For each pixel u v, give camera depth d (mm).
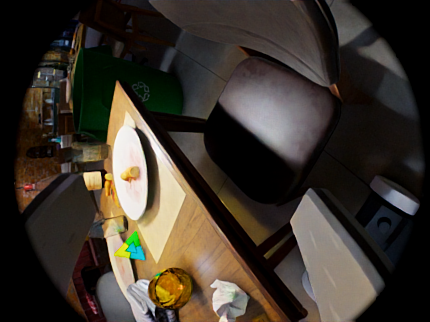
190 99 1498
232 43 421
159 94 1384
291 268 982
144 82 1292
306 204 64
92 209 64
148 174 455
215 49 1261
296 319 214
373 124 682
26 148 4760
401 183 621
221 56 1228
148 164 451
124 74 1186
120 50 1442
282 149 497
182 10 345
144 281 525
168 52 1689
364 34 650
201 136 1436
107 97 1116
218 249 294
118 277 764
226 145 634
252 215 1149
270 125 520
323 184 845
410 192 595
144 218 497
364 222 572
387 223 487
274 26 210
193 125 795
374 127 680
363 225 572
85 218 59
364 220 575
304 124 454
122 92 556
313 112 438
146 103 1326
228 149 629
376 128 675
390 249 531
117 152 570
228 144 628
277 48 283
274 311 226
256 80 542
